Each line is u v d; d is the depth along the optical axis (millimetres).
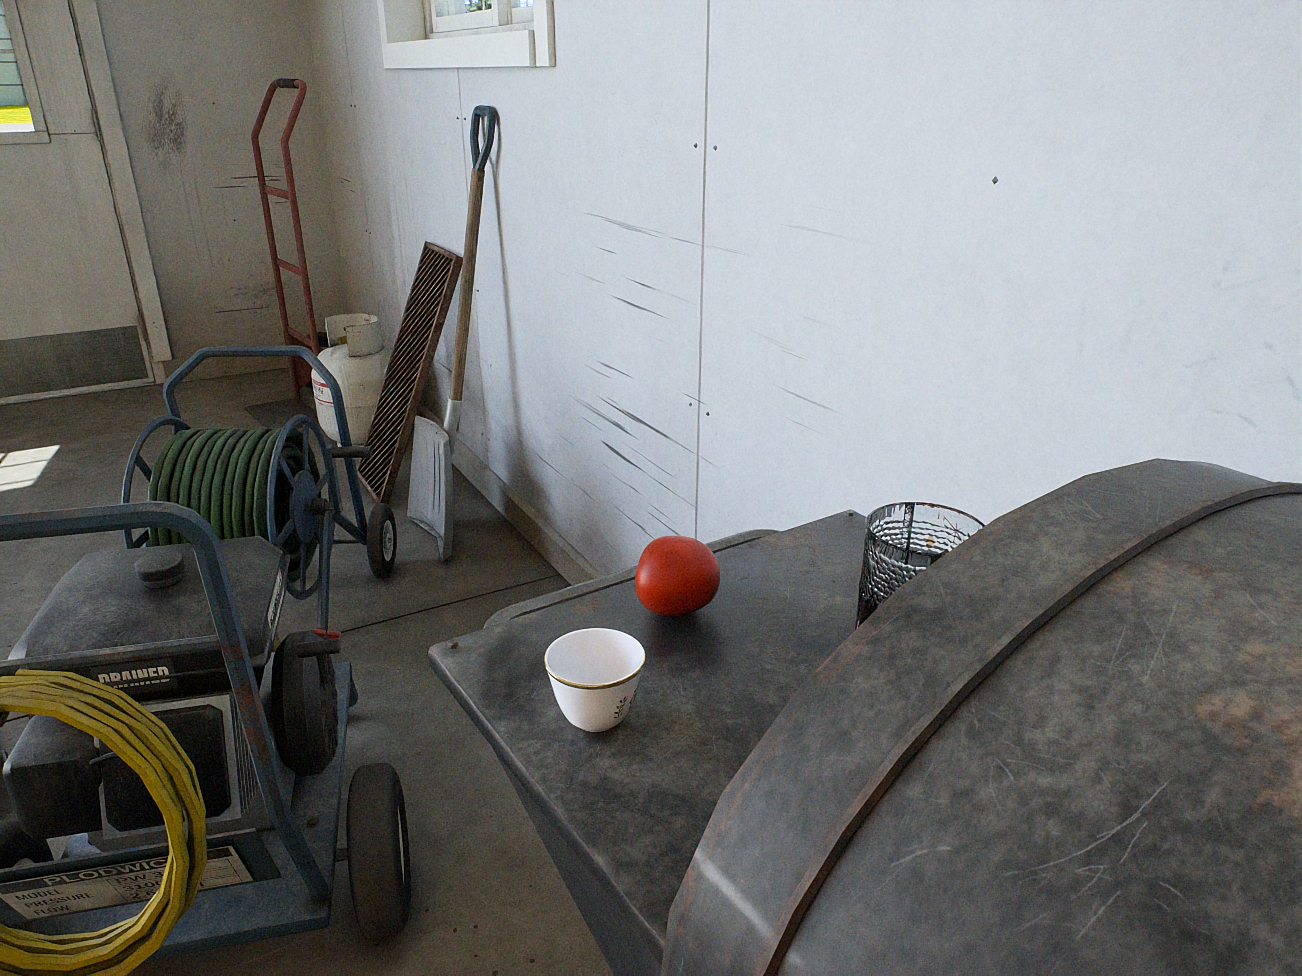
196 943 1268
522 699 605
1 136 3474
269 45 3792
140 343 3956
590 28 1801
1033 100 997
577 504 2352
